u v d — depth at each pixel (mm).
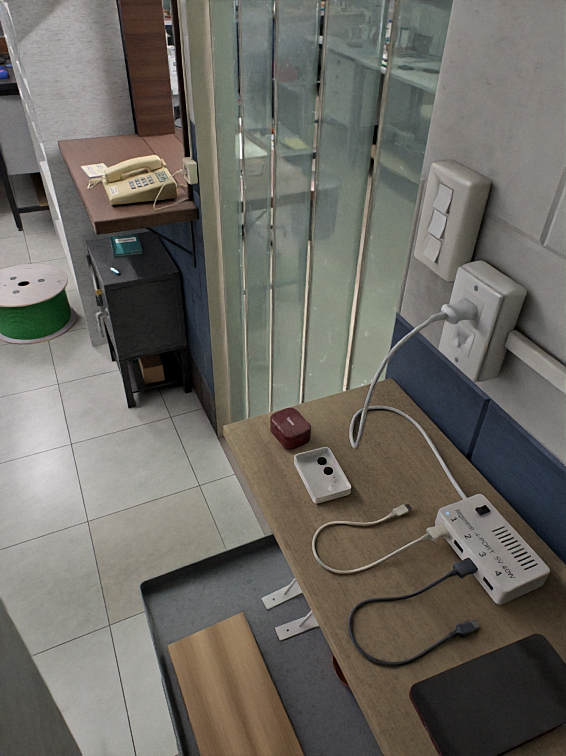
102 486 2095
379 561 624
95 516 1992
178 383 2559
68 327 2861
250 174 1745
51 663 1610
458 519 642
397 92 4641
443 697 517
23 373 2588
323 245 3660
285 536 652
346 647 556
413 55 4328
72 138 2192
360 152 5090
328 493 698
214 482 2121
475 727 500
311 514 676
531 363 593
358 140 4852
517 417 657
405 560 632
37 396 2470
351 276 3355
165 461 2196
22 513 1997
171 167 1959
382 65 4055
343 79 4533
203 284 1886
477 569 606
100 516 1992
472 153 623
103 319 2518
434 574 619
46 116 2116
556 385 570
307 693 833
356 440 699
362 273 3387
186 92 1509
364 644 559
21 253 3468
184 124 1601
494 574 590
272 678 847
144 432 2315
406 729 503
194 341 2250
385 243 3702
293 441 747
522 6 526
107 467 2166
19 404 2428
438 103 653
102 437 2288
